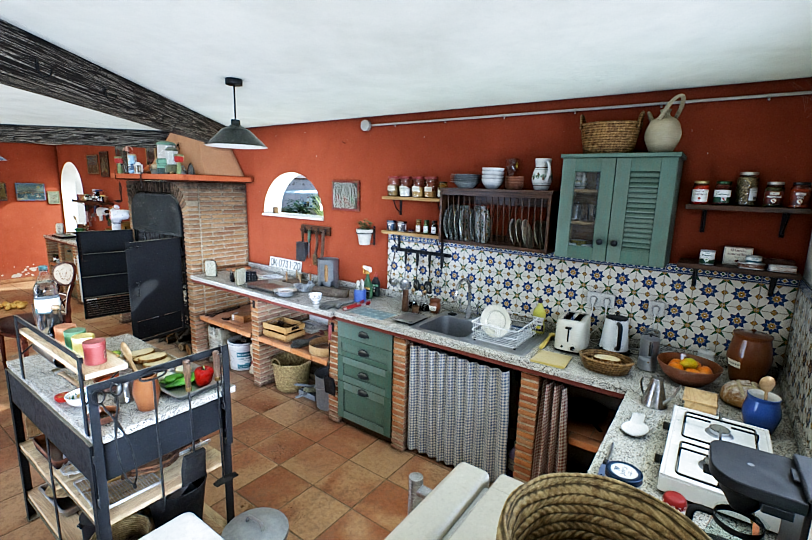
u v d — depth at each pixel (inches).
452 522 21.06
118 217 197.36
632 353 99.04
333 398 133.95
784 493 36.14
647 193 87.94
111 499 71.08
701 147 90.98
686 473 53.27
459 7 53.61
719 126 88.77
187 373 70.44
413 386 115.77
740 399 74.71
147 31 65.56
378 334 119.20
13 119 173.21
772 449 58.54
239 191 181.63
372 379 123.27
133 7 56.53
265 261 183.27
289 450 119.98
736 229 89.39
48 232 309.56
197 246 170.23
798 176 82.82
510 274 119.38
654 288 99.28
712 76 81.45
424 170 131.39
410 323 115.19
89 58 81.33
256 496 102.05
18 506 96.86
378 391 122.10
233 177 172.66
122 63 84.20
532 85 92.45
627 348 97.65
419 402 115.51
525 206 114.65
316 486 106.04
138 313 157.41
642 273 100.31
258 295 144.63
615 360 88.37
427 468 113.99
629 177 89.03
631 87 91.73
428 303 136.09
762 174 85.85
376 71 84.74
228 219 179.21
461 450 111.02
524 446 98.26
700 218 92.72
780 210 78.41
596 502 18.38
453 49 69.93
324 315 126.96
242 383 159.09
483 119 118.24
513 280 119.05
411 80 91.12
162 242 162.90
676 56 70.25
